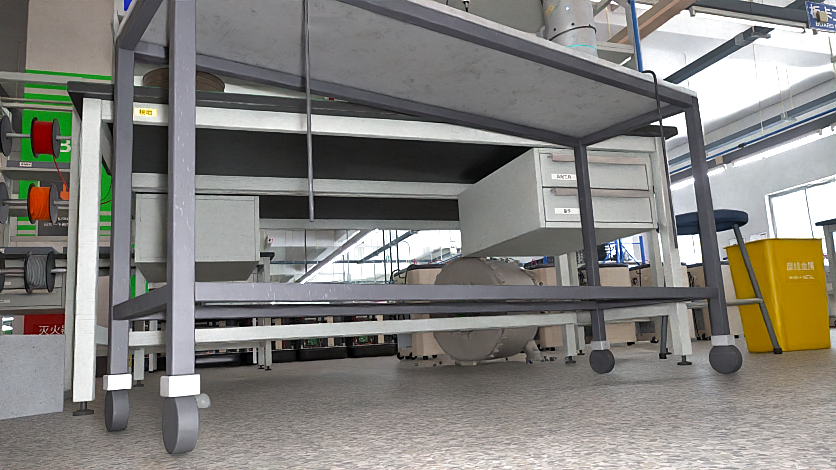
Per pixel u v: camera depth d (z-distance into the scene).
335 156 2.128
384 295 0.944
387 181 2.482
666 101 1.544
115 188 1.082
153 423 1.145
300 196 2.732
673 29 8.123
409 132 1.822
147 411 1.422
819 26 5.548
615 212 2.041
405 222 3.378
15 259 3.885
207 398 1.747
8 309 3.845
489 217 2.276
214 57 1.231
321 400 1.444
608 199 2.041
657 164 2.105
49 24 5.499
